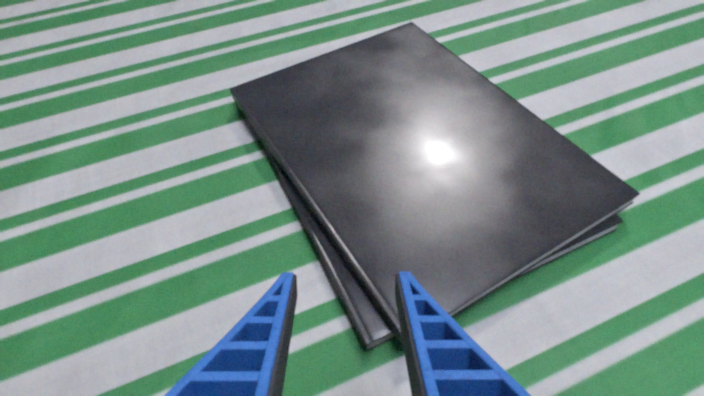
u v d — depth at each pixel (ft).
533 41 1.285
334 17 1.401
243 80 1.212
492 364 0.367
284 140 0.973
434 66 1.124
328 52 1.177
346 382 0.710
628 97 1.118
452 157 0.926
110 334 0.772
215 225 0.911
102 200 0.962
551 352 0.729
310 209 0.875
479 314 0.774
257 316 0.432
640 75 1.172
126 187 0.983
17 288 0.834
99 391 0.713
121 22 1.423
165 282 0.832
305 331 0.765
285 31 1.359
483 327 0.759
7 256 0.880
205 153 1.042
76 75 1.251
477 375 0.356
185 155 1.040
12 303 0.815
